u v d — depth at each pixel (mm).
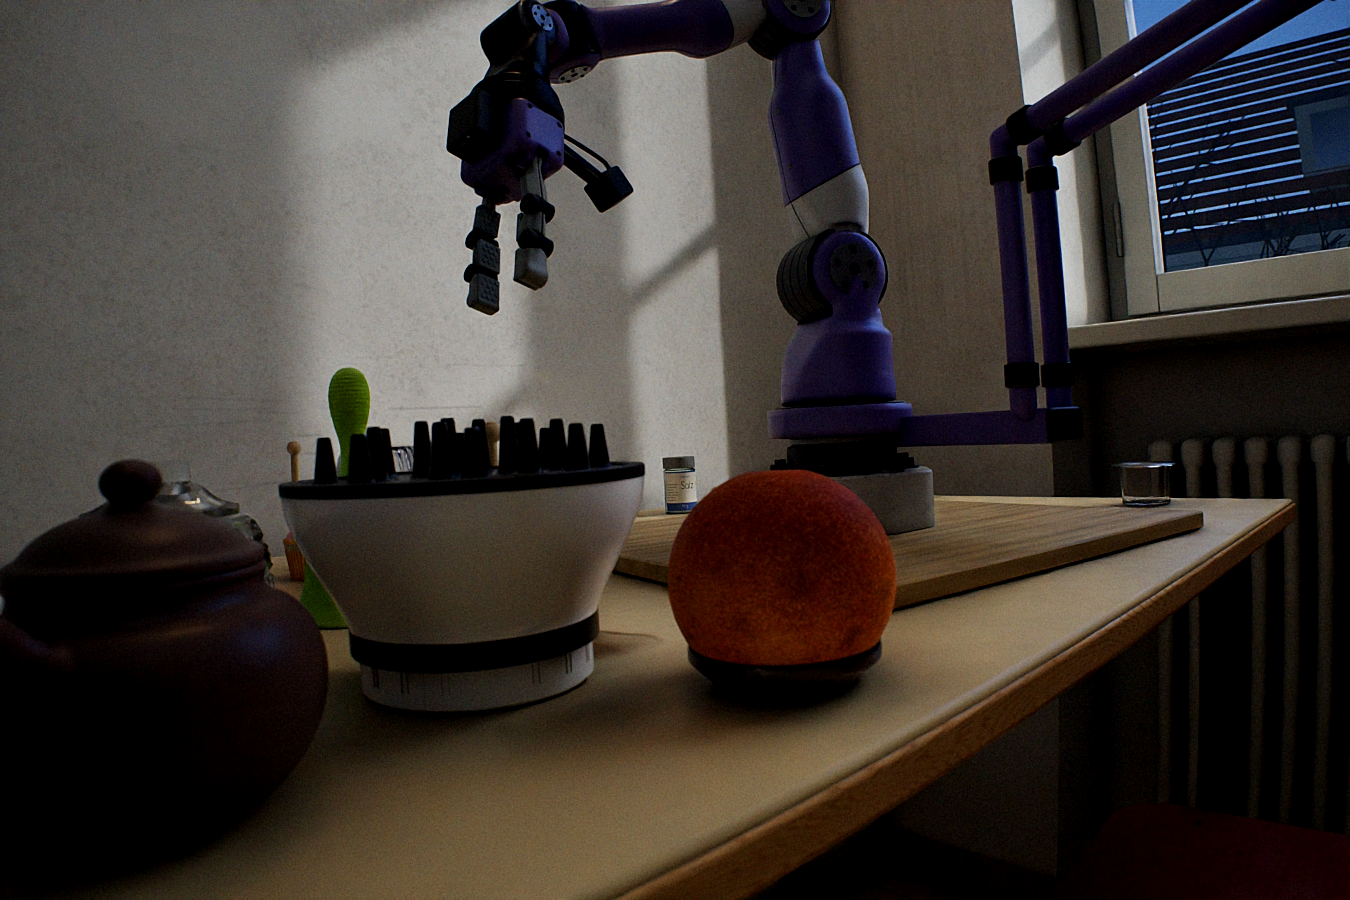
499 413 1010
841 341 642
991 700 295
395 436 918
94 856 186
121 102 732
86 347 711
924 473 637
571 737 272
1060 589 449
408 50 940
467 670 295
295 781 238
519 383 1031
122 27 730
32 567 184
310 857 190
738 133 1323
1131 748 1359
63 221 698
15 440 669
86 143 711
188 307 774
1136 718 1353
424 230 950
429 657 294
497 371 1010
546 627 308
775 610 282
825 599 282
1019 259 538
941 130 1382
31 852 186
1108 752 1389
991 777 1353
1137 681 1352
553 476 286
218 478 789
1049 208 561
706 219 1265
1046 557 501
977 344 1354
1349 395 1103
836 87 663
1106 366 1381
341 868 185
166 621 188
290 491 293
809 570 282
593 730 277
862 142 1503
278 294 835
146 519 203
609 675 343
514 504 279
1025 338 538
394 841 199
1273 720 1143
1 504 659
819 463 639
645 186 1183
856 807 235
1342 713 1111
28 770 165
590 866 185
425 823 210
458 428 972
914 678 312
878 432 631
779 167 685
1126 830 713
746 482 311
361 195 899
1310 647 1148
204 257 785
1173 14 415
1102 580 463
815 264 648
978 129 1331
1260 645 1089
